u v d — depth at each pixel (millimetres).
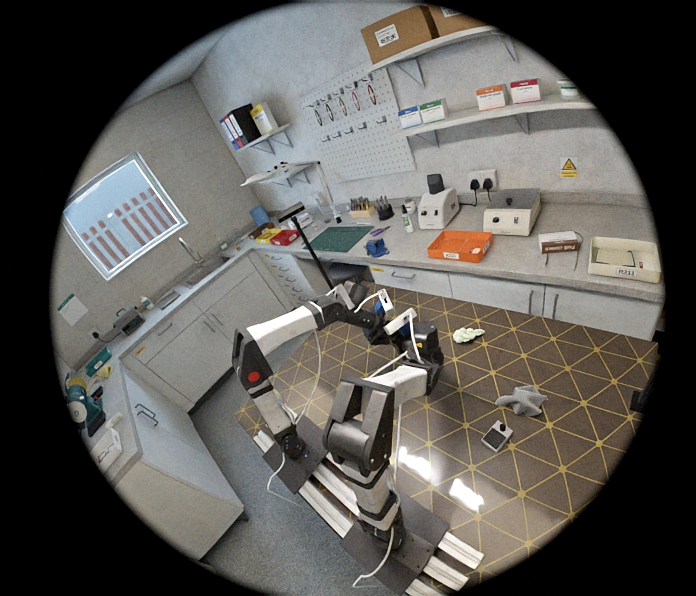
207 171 2526
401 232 1545
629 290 728
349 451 385
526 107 856
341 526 634
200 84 2152
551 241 955
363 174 1831
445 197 1337
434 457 717
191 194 2467
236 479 1714
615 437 556
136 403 1468
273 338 634
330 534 1282
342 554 1189
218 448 1969
